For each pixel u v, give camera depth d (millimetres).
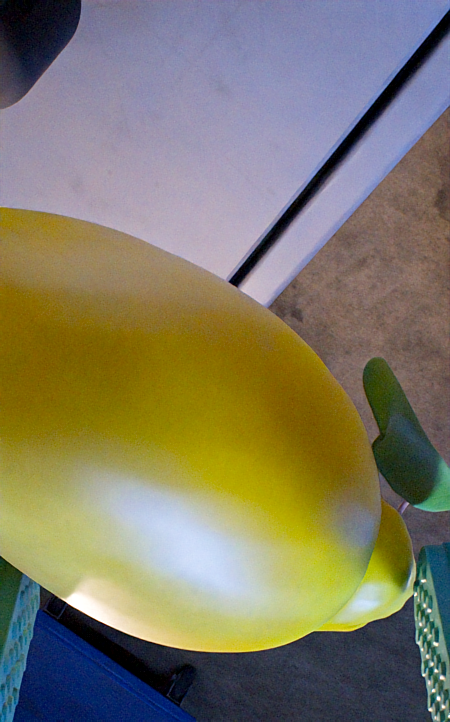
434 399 1671
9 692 201
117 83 333
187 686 2517
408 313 1581
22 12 288
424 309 1564
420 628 222
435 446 1738
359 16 287
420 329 1591
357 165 316
